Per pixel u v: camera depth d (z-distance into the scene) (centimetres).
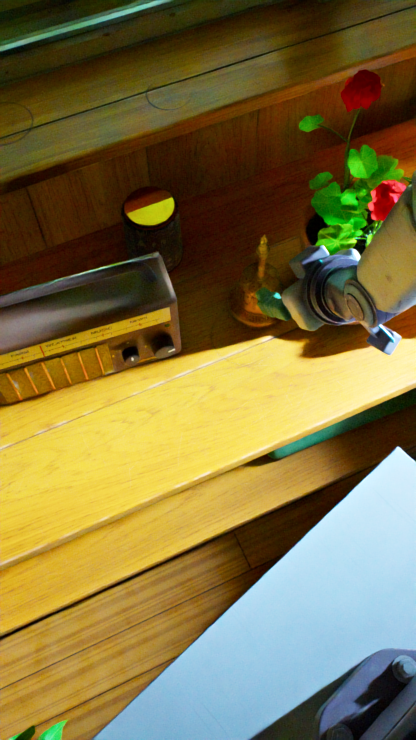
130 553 121.7
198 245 104.0
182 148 106.7
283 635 76.7
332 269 67.8
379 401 92.8
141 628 130.8
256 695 73.9
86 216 109.9
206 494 126.7
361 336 96.1
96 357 87.8
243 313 96.0
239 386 92.6
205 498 126.3
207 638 76.6
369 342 73.3
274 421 90.1
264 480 127.8
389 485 84.8
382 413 130.8
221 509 125.3
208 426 89.9
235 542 138.4
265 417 90.4
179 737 72.0
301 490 126.9
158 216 93.0
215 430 89.6
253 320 95.8
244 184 109.8
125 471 87.0
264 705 73.4
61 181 101.7
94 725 123.0
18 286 100.8
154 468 87.2
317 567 80.2
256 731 72.2
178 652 128.7
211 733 72.2
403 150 113.0
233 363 94.3
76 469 87.2
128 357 87.9
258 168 118.2
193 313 98.2
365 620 77.4
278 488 127.1
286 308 74.3
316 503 142.0
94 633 130.5
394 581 79.4
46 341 81.6
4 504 85.1
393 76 114.0
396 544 81.4
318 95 110.0
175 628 130.7
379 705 69.2
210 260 102.7
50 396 92.2
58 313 82.5
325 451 130.4
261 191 109.0
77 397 92.1
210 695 73.9
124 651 128.9
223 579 135.0
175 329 88.8
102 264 102.5
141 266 81.6
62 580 119.6
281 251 103.3
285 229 105.3
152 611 132.3
